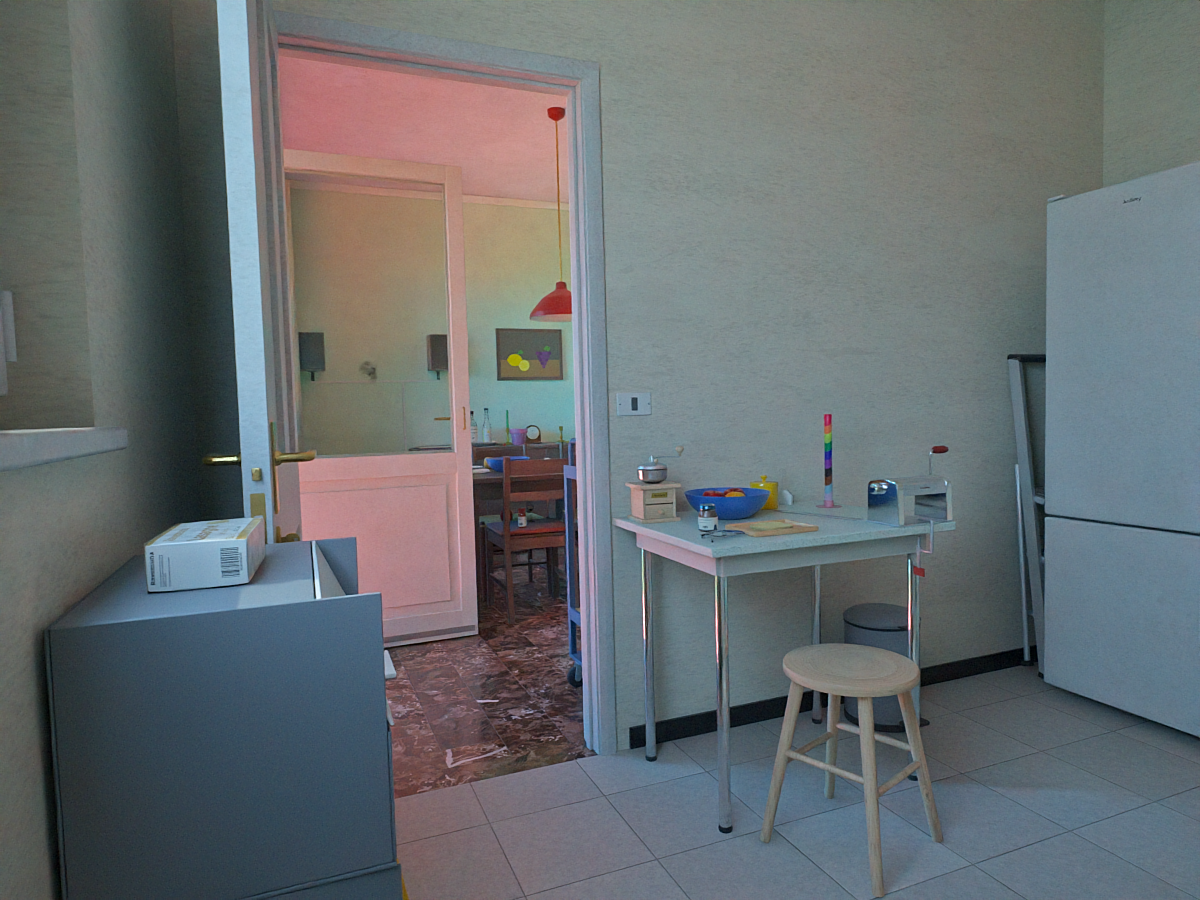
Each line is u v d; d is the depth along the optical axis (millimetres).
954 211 2843
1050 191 3034
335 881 790
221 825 745
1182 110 2860
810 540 1897
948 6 2790
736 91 2462
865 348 2709
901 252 2754
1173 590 2341
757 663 2588
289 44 1987
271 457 1206
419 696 2904
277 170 1852
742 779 2193
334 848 786
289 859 770
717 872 1759
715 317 2467
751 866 1778
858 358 2699
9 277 896
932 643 2893
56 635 687
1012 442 3012
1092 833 1876
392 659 3352
